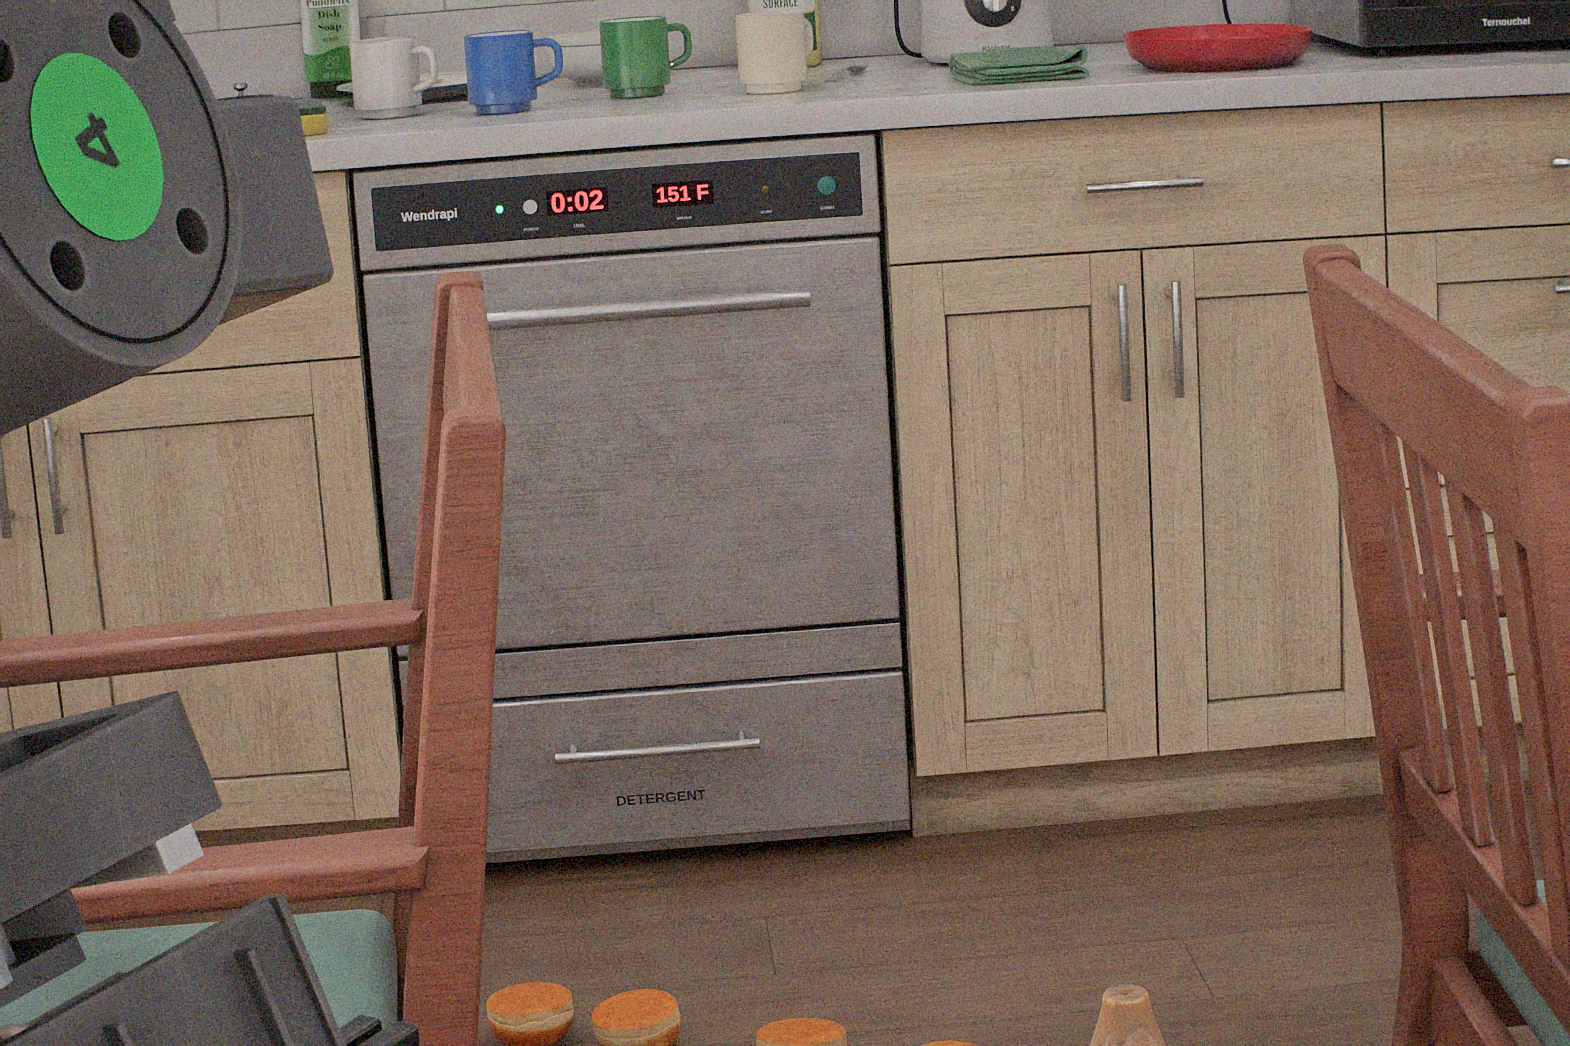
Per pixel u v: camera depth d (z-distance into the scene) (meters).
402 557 3.464
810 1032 2.946
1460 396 1.635
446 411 1.996
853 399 3.462
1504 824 1.785
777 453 3.470
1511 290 3.495
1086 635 3.553
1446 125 3.435
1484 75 3.399
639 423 3.449
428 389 2.141
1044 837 3.634
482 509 1.624
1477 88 3.402
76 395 0.385
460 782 1.657
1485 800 1.879
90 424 3.396
